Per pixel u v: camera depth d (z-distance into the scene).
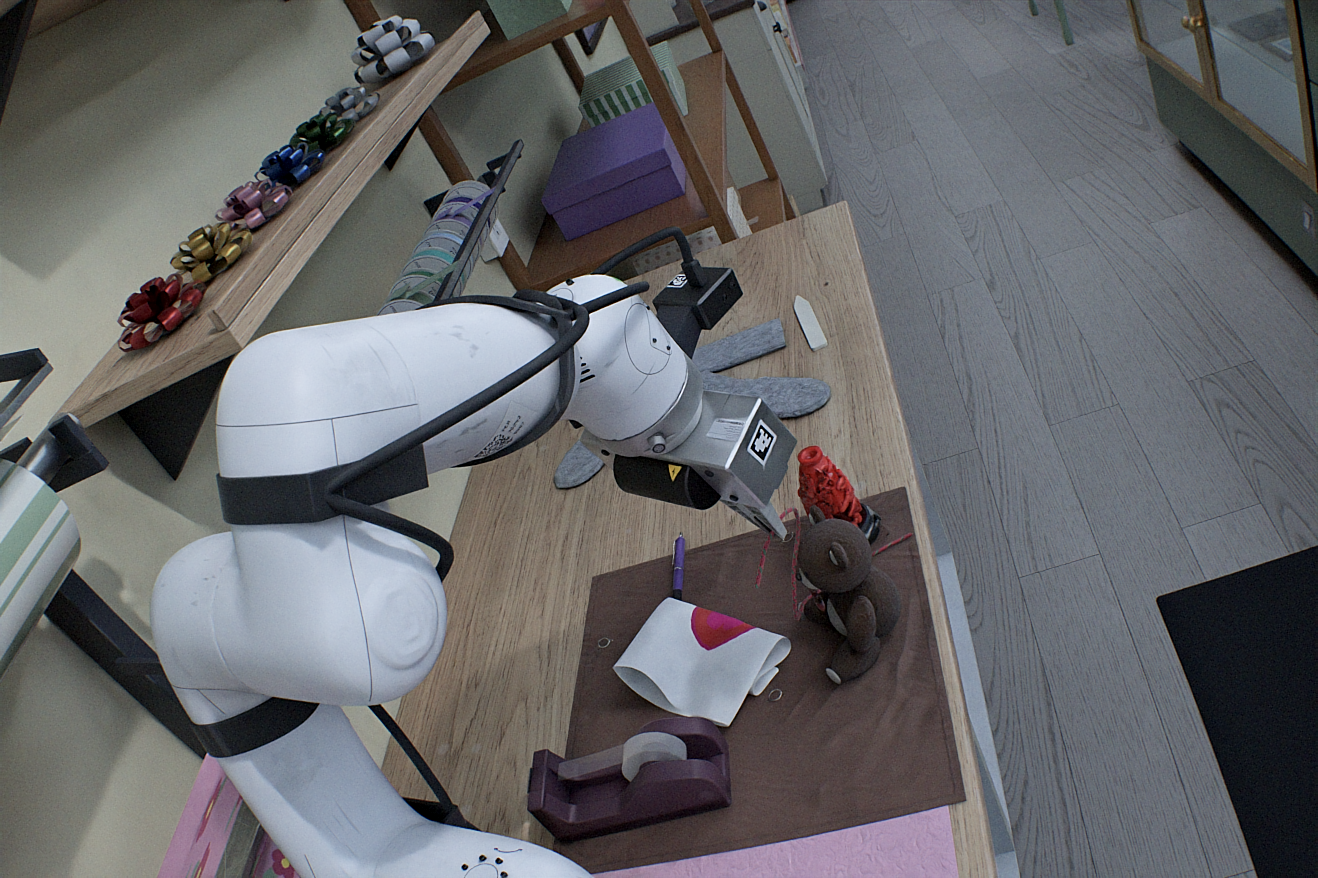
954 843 0.684
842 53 5.144
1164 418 2.155
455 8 1.912
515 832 0.869
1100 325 2.507
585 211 1.817
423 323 0.446
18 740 0.624
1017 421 2.374
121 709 0.725
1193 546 1.858
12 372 0.521
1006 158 3.439
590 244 1.795
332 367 0.386
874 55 4.910
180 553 0.454
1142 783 1.542
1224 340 2.250
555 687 0.997
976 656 1.910
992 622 1.956
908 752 0.762
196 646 0.423
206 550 0.439
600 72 2.336
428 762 0.988
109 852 0.664
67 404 0.744
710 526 1.088
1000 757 1.713
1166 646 1.721
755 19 3.302
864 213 3.561
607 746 0.905
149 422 0.818
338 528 0.383
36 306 0.756
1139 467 2.082
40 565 0.508
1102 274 2.670
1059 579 1.958
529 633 1.080
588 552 1.146
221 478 0.383
